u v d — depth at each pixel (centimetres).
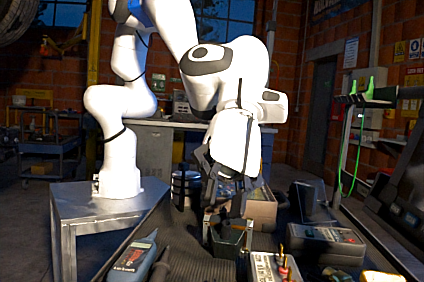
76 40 361.6
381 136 351.0
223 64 55.1
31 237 218.0
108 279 37.7
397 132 325.4
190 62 56.1
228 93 52.4
